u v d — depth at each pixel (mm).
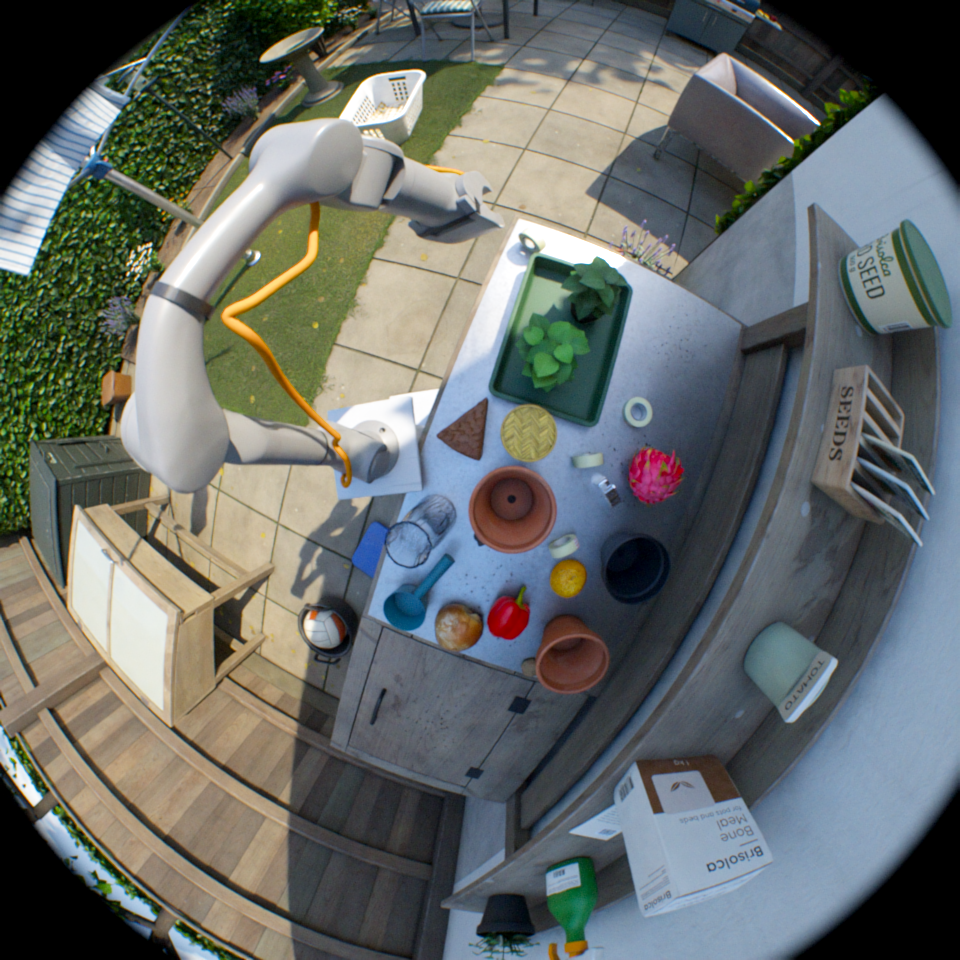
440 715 751
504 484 661
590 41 1038
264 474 1601
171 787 665
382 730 771
